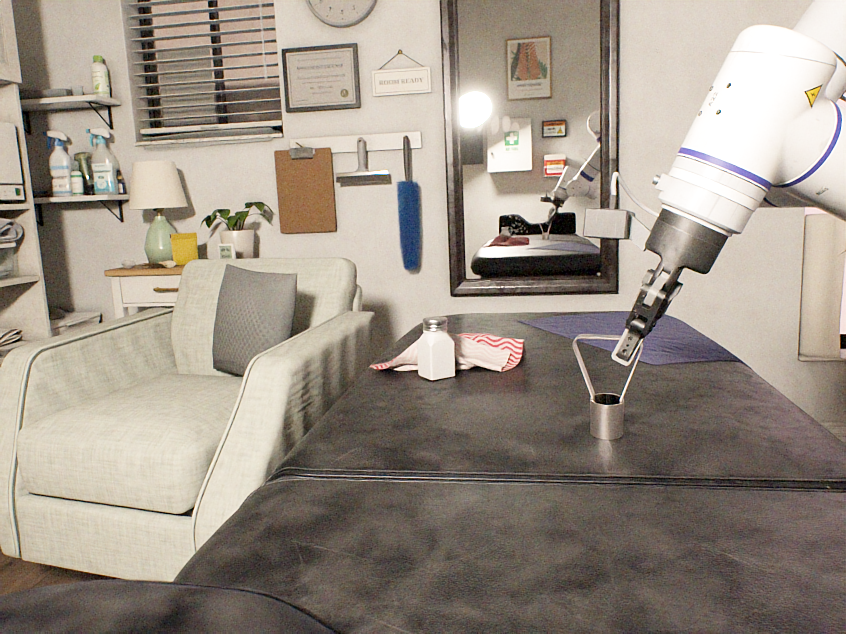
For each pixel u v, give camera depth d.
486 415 0.903
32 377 1.702
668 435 0.809
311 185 2.644
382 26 2.525
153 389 1.721
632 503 0.647
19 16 2.738
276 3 2.571
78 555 1.551
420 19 2.499
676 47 2.382
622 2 2.384
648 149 2.452
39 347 1.735
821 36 0.850
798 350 2.543
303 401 1.520
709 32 2.357
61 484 1.529
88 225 2.845
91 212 2.833
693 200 0.700
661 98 2.417
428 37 2.506
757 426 0.832
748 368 1.150
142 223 2.806
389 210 2.636
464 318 1.647
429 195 2.603
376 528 0.609
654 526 0.592
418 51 2.520
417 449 0.811
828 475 0.702
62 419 1.582
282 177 2.657
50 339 1.820
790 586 0.492
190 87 2.816
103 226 2.835
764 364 2.515
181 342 2.079
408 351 1.149
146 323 2.058
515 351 1.170
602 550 0.552
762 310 2.484
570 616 0.466
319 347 1.603
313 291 1.967
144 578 1.493
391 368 1.199
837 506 0.625
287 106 2.608
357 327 1.817
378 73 2.542
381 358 1.331
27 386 1.686
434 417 0.907
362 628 0.465
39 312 2.456
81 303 2.911
